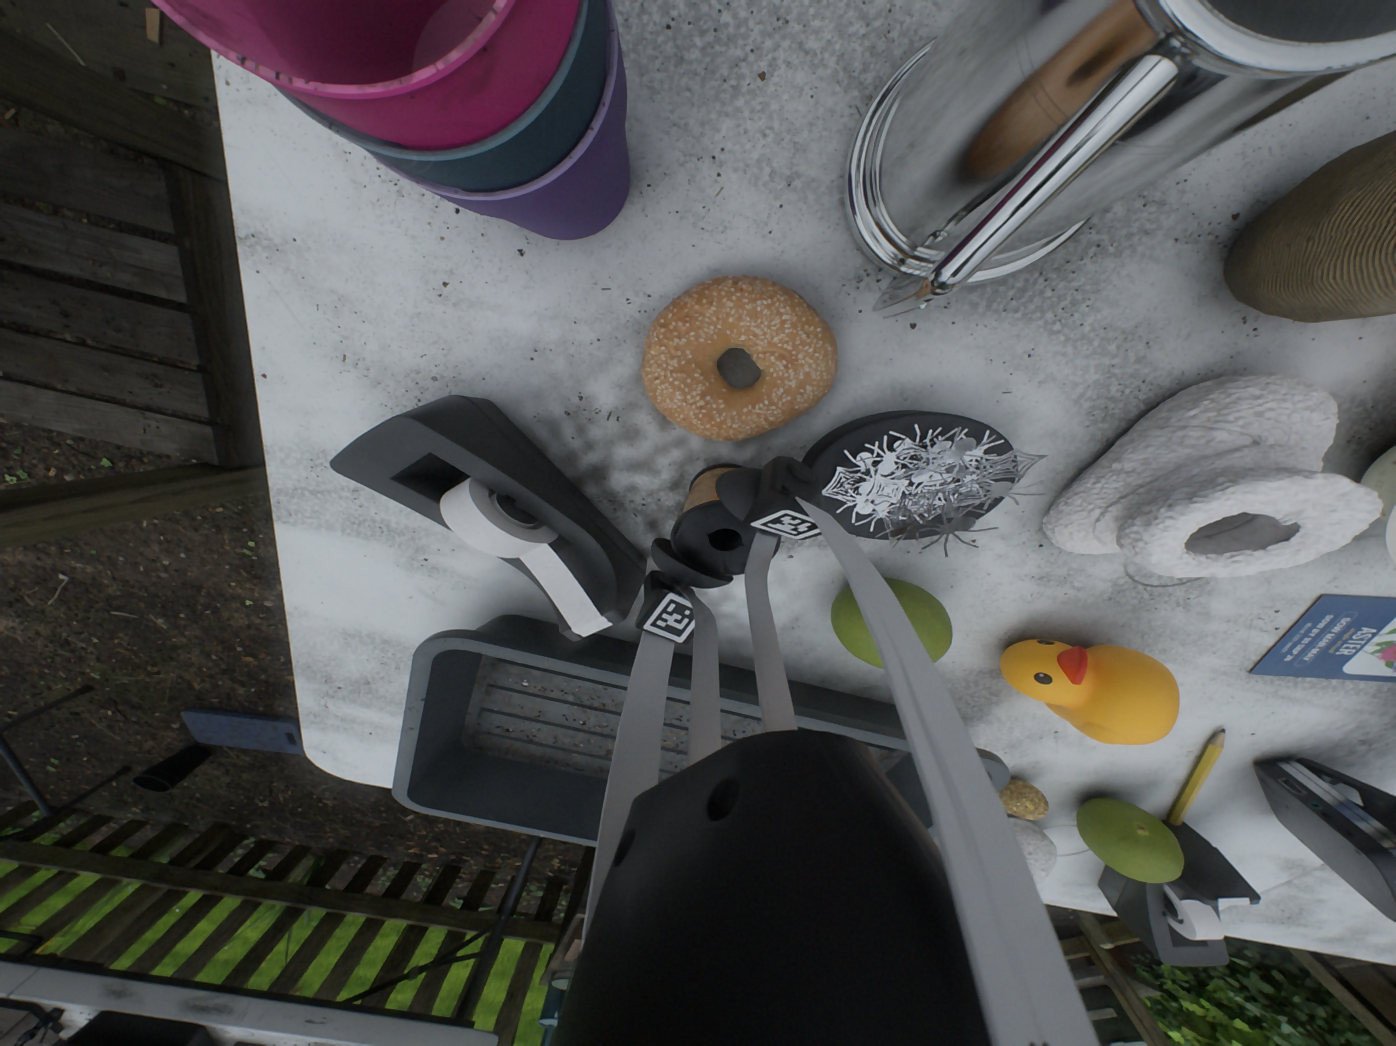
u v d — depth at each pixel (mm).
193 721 1502
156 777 1480
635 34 158
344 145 178
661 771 368
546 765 374
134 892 1638
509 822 330
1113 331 197
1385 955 467
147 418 730
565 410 226
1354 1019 1622
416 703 265
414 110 87
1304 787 301
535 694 331
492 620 286
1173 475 184
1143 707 223
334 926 1664
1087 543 224
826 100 164
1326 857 318
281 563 285
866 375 211
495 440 201
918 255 155
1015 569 259
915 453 193
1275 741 318
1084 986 1863
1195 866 332
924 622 220
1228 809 359
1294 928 449
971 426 196
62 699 1402
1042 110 97
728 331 183
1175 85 81
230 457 787
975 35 101
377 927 1687
